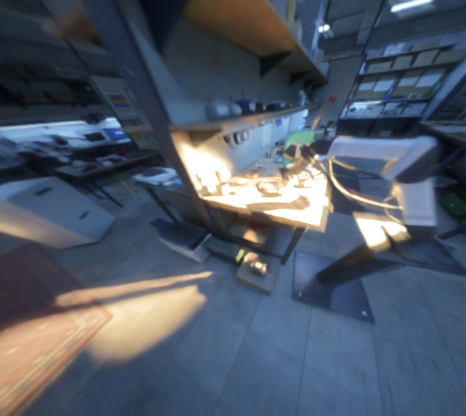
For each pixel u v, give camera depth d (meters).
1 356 0.843
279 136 1.798
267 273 0.960
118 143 3.318
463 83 2.666
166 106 0.495
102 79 1.976
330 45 3.369
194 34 0.493
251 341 0.819
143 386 0.712
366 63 3.346
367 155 0.386
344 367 0.714
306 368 0.721
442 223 1.441
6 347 0.876
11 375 0.775
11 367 0.801
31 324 0.968
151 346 0.833
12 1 1.589
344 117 4.069
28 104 2.541
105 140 3.597
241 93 0.831
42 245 1.609
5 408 0.685
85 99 3.086
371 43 3.119
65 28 0.412
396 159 0.352
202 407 0.648
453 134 1.607
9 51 2.250
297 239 0.788
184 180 0.765
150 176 1.075
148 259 1.344
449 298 0.919
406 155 0.326
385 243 0.514
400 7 2.207
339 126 4.428
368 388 0.658
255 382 0.696
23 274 1.304
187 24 0.463
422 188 0.363
